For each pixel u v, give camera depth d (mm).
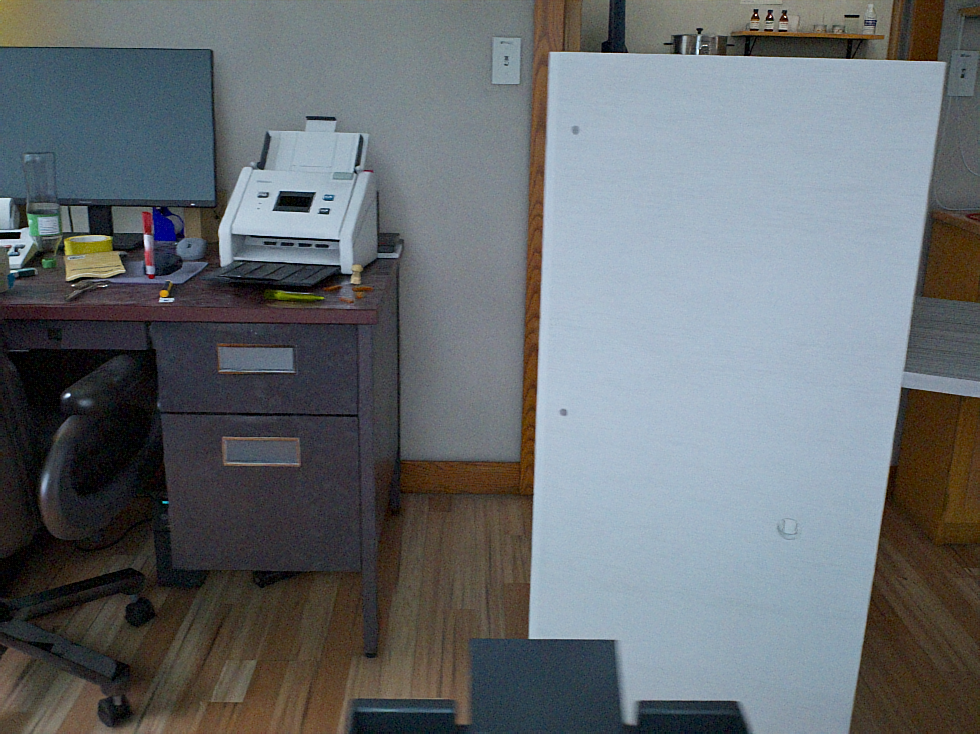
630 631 1876
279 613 2307
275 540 2062
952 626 2308
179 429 1988
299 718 1944
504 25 2593
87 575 2451
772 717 1804
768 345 1635
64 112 2380
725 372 1675
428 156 2686
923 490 2772
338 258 2200
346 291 2046
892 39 2677
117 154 2402
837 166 1522
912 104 1458
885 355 1565
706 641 1818
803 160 1539
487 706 589
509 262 2773
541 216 2721
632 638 1879
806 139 1530
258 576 2412
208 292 2013
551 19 2575
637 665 1889
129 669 1902
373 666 2116
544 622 1948
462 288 2792
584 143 1671
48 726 1899
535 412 2884
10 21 2567
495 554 2605
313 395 1972
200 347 1940
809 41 5314
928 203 2745
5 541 1644
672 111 1600
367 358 1950
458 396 2884
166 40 2588
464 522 2779
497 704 590
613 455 1797
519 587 2445
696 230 1634
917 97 1453
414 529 2732
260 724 1923
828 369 1606
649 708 584
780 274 1598
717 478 1729
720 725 586
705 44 4995
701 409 1709
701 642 1823
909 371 1578
